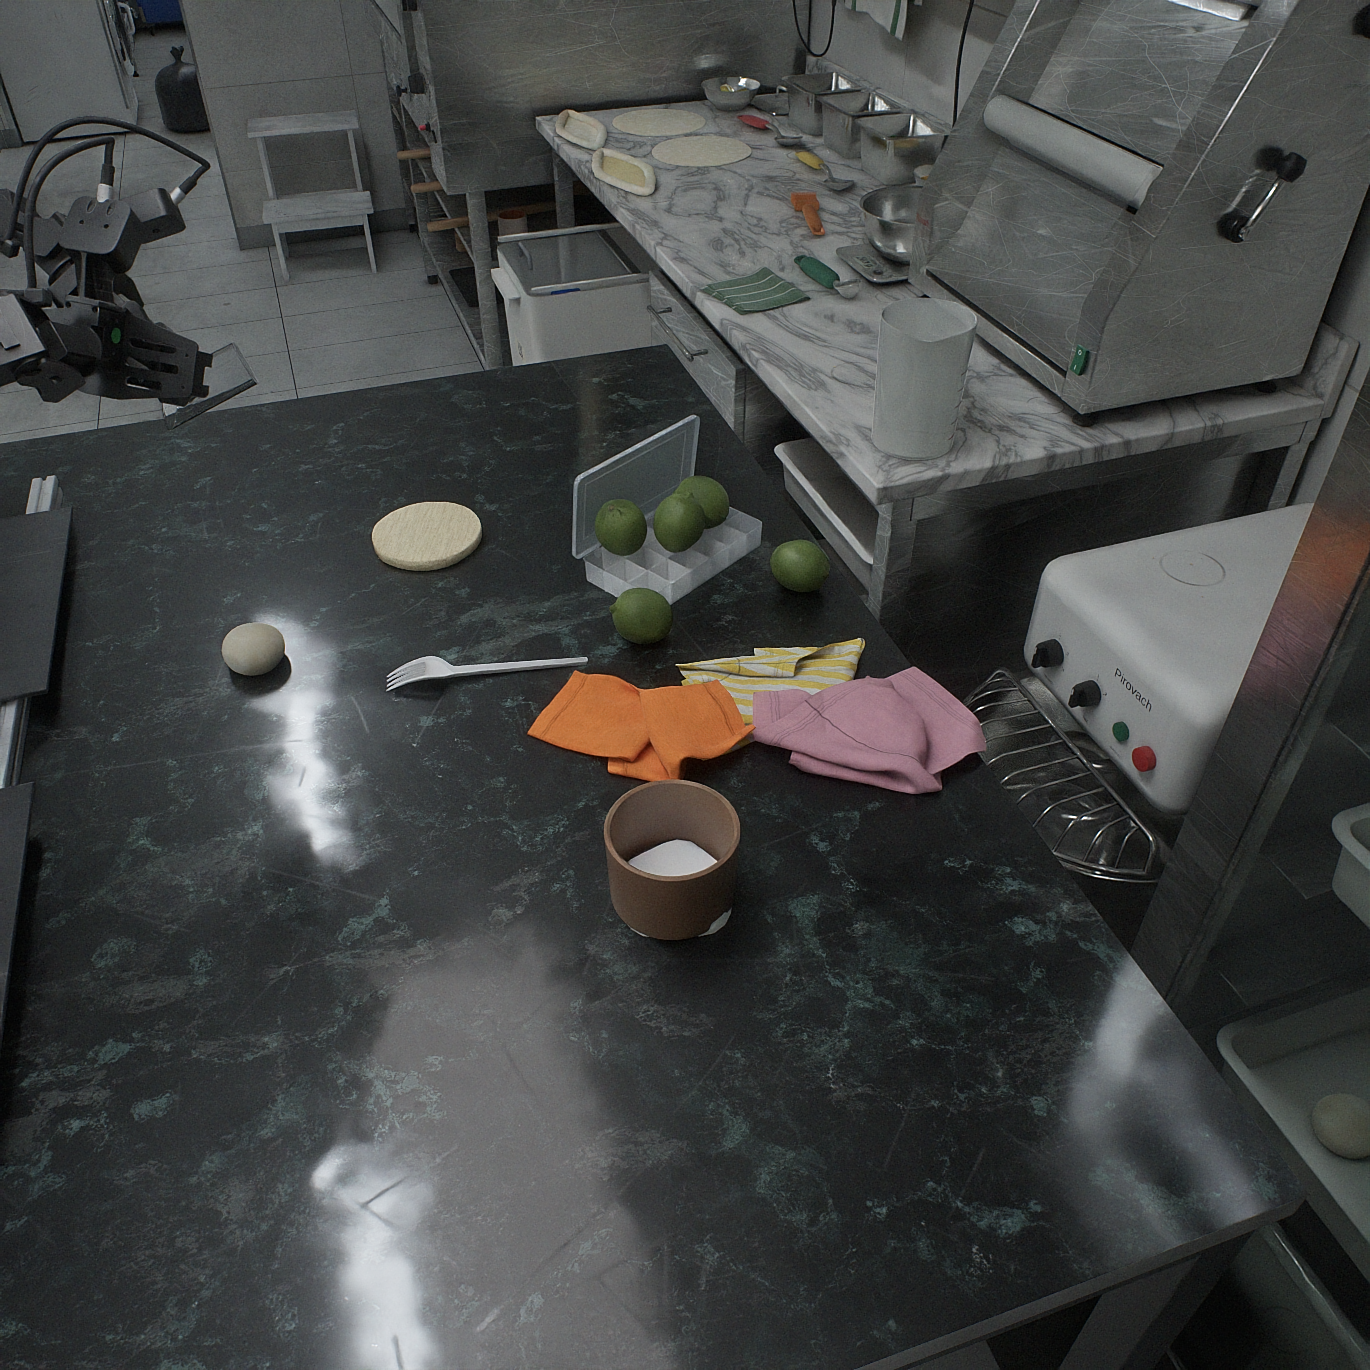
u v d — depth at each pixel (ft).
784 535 4.821
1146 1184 2.705
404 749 3.853
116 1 19.439
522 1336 2.462
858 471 5.088
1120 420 5.389
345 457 5.346
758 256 7.004
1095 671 4.699
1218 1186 2.699
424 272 14.519
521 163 9.762
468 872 3.447
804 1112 2.853
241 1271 2.567
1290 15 4.317
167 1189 2.710
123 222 2.759
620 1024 3.047
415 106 11.115
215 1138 2.808
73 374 2.700
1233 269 4.985
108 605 4.481
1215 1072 2.925
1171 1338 3.295
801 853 3.495
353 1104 2.876
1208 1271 2.953
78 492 5.130
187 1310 2.503
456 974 3.170
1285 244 4.993
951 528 5.462
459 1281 2.549
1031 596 5.947
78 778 3.757
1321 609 2.885
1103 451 5.249
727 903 3.263
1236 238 4.829
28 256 2.624
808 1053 2.978
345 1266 2.575
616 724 3.894
